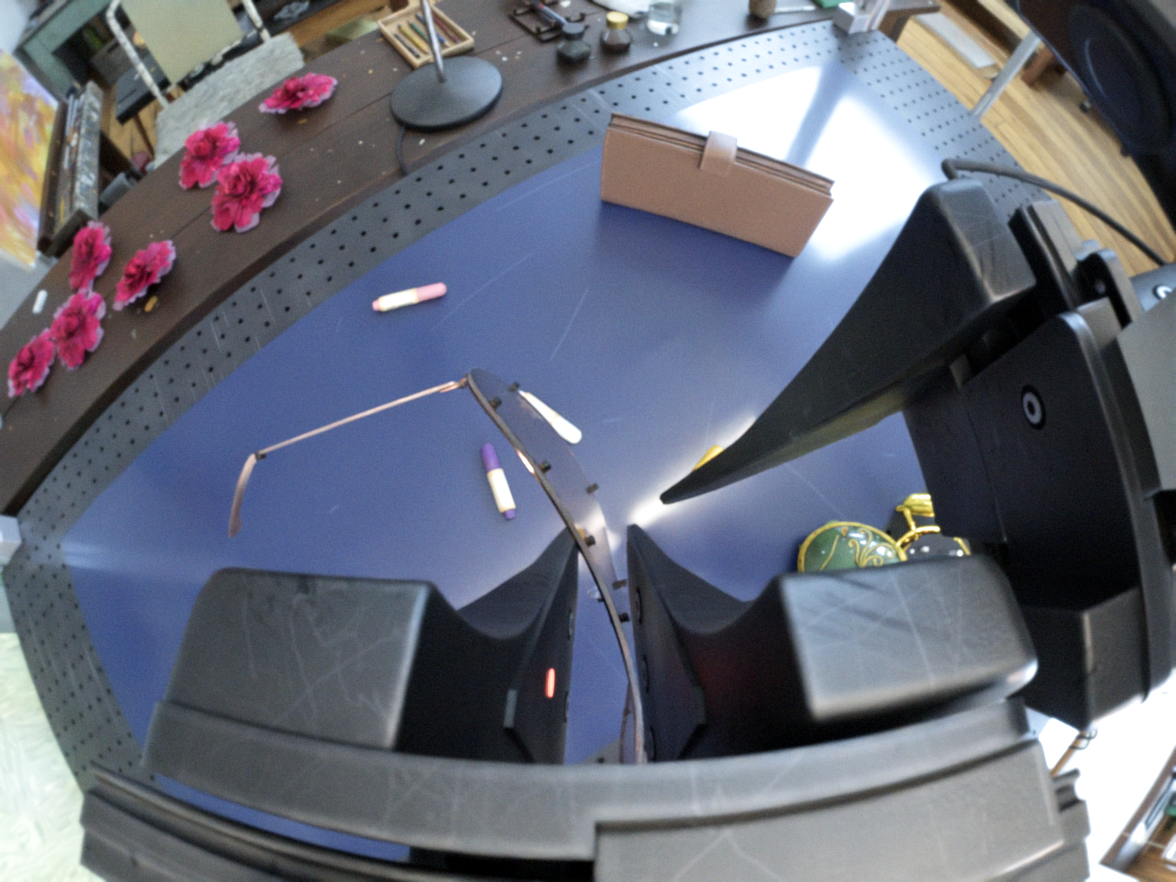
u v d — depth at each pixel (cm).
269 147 64.6
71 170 71.7
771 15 72.0
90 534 39.2
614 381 43.6
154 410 42.5
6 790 27.5
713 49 54.2
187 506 40.4
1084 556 6.0
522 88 66.7
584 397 43.3
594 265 46.0
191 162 62.0
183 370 43.5
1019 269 5.6
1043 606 5.8
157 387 43.1
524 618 7.4
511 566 40.3
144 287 59.1
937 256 6.6
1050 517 7.1
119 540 39.3
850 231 47.9
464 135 64.8
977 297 6.0
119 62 162.3
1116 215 161.6
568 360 43.9
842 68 54.6
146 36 80.2
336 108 66.2
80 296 55.4
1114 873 56.0
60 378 55.8
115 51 154.3
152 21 77.8
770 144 50.2
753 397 43.6
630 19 71.7
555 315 44.8
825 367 10.4
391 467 41.7
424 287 44.1
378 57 69.1
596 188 48.0
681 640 6.8
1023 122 169.8
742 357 44.4
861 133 51.5
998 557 12.0
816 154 50.2
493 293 45.2
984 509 10.2
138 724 35.2
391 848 34.5
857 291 46.3
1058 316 5.5
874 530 37.1
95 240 58.0
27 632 36.1
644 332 44.6
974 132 53.9
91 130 78.1
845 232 47.8
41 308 58.6
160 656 37.1
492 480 40.5
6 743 32.1
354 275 45.8
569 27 62.6
